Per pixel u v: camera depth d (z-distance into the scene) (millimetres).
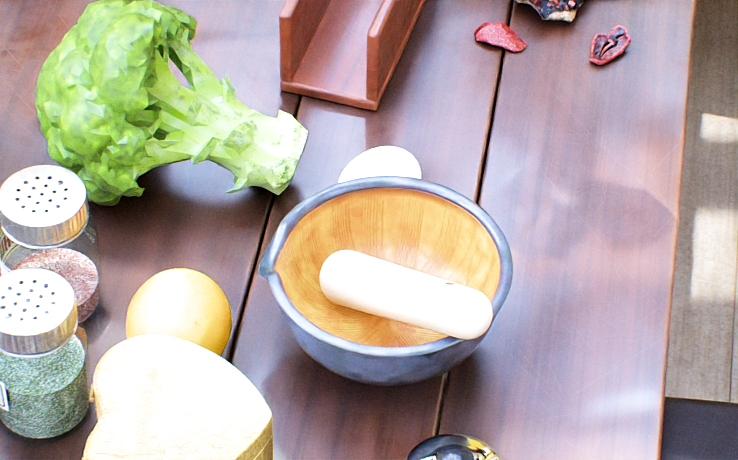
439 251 1338
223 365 1215
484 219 1301
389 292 1253
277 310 1343
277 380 1303
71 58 1330
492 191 1422
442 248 1336
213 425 1183
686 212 2477
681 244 2441
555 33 1537
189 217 1398
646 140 1460
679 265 2417
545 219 1404
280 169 1368
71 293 1218
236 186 1383
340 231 1334
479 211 1305
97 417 1279
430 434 1276
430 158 1443
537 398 1297
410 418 1284
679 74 1508
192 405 1192
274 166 1366
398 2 1460
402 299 1243
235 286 1356
